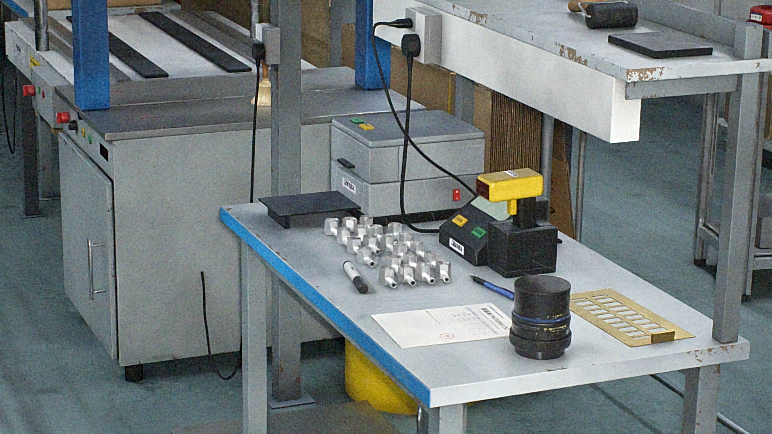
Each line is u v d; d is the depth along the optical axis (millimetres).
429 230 3126
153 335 4456
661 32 2610
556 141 4794
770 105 6693
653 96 2443
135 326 4429
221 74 5030
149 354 4467
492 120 4631
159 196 4356
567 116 2575
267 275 4539
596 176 6604
